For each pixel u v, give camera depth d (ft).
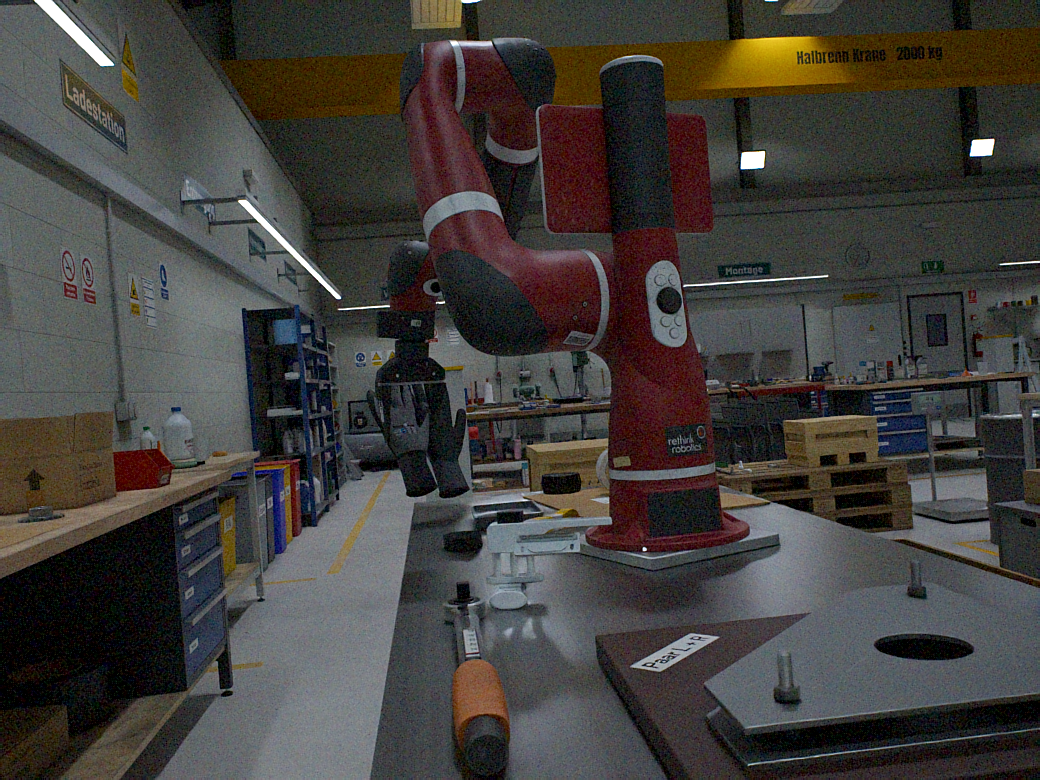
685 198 3.917
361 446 44.075
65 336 13.195
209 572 10.850
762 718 1.524
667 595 2.961
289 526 23.639
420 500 30.640
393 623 14.417
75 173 13.970
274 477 21.834
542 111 3.651
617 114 3.664
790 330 38.471
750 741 1.582
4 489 7.990
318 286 45.358
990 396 29.824
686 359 3.638
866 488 18.804
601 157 3.744
